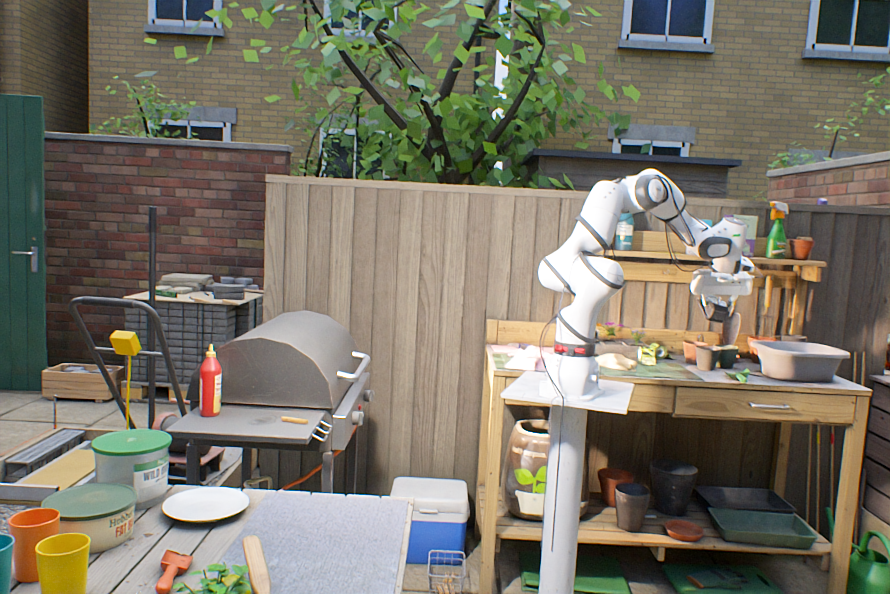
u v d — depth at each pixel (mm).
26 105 4648
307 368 1945
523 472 2568
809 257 2825
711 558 2924
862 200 4180
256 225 5519
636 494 2641
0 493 2945
